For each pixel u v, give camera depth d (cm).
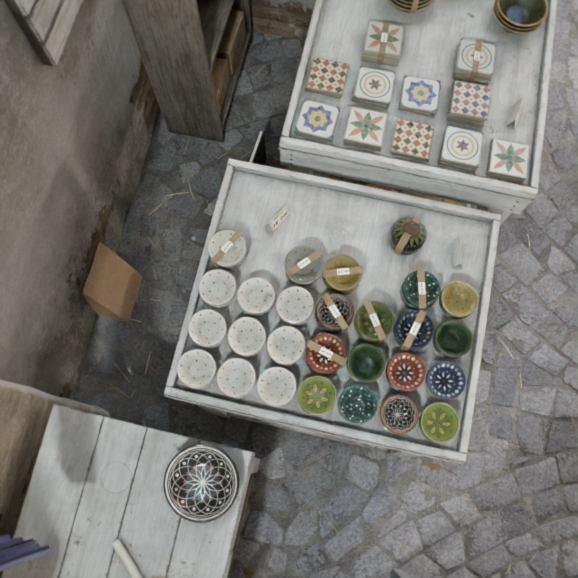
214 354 145.0
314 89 157.2
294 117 157.2
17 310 168.8
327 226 153.3
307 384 137.9
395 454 195.2
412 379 139.0
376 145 151.2
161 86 218.2
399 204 154.7
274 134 249.6
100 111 193.4
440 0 166.8
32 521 142.5
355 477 213.6
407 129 153.5
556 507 209.9
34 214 167.0
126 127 218.2
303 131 153.6
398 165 150.9
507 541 207.2
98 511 143.0
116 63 196.6
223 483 139.9
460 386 137.0
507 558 205.6
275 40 262.2
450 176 150.0
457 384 137.9
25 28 138.1
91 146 192.9
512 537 207.6
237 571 205.6
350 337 145.8
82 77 175.7
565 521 208.5
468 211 151.7
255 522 209.9
